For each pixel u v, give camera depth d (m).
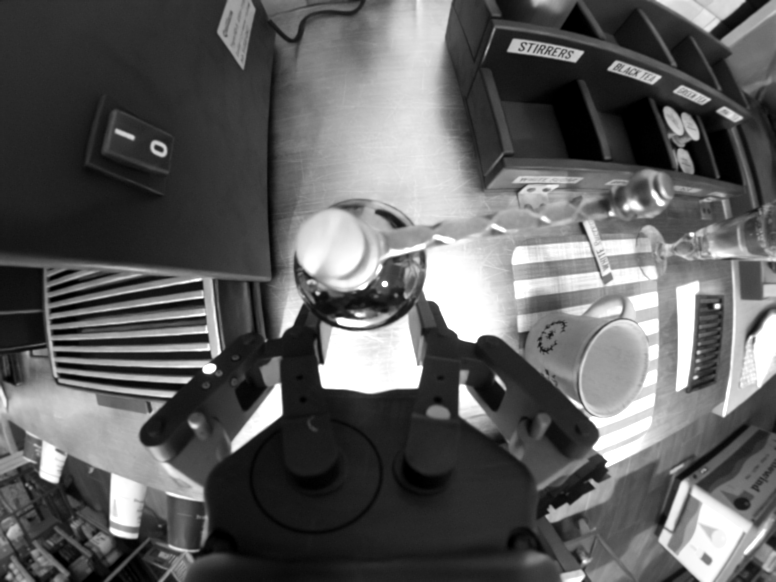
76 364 0.234
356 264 0.056
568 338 0.189
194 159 0.137
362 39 0.265
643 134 0.220
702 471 1.017
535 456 0.066
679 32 0.145
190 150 0.133
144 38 0.075
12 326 0.158
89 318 0.244
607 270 0.251
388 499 0.051
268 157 0.266
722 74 0.154
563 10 0.136
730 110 0.151
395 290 0.088
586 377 0.220
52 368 0.195
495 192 0.259
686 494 0.981
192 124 0.131
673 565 1.134
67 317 0.230
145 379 0.190
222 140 0.168
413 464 0.052
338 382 0.264
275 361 0.100
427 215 0.263
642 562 1.153
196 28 0.113
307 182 0.265
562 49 0.160
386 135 0.264
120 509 0.295
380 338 0.263
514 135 0.249
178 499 0.325
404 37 0.264
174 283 0.190
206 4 0.114
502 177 0.218
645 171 0.054
